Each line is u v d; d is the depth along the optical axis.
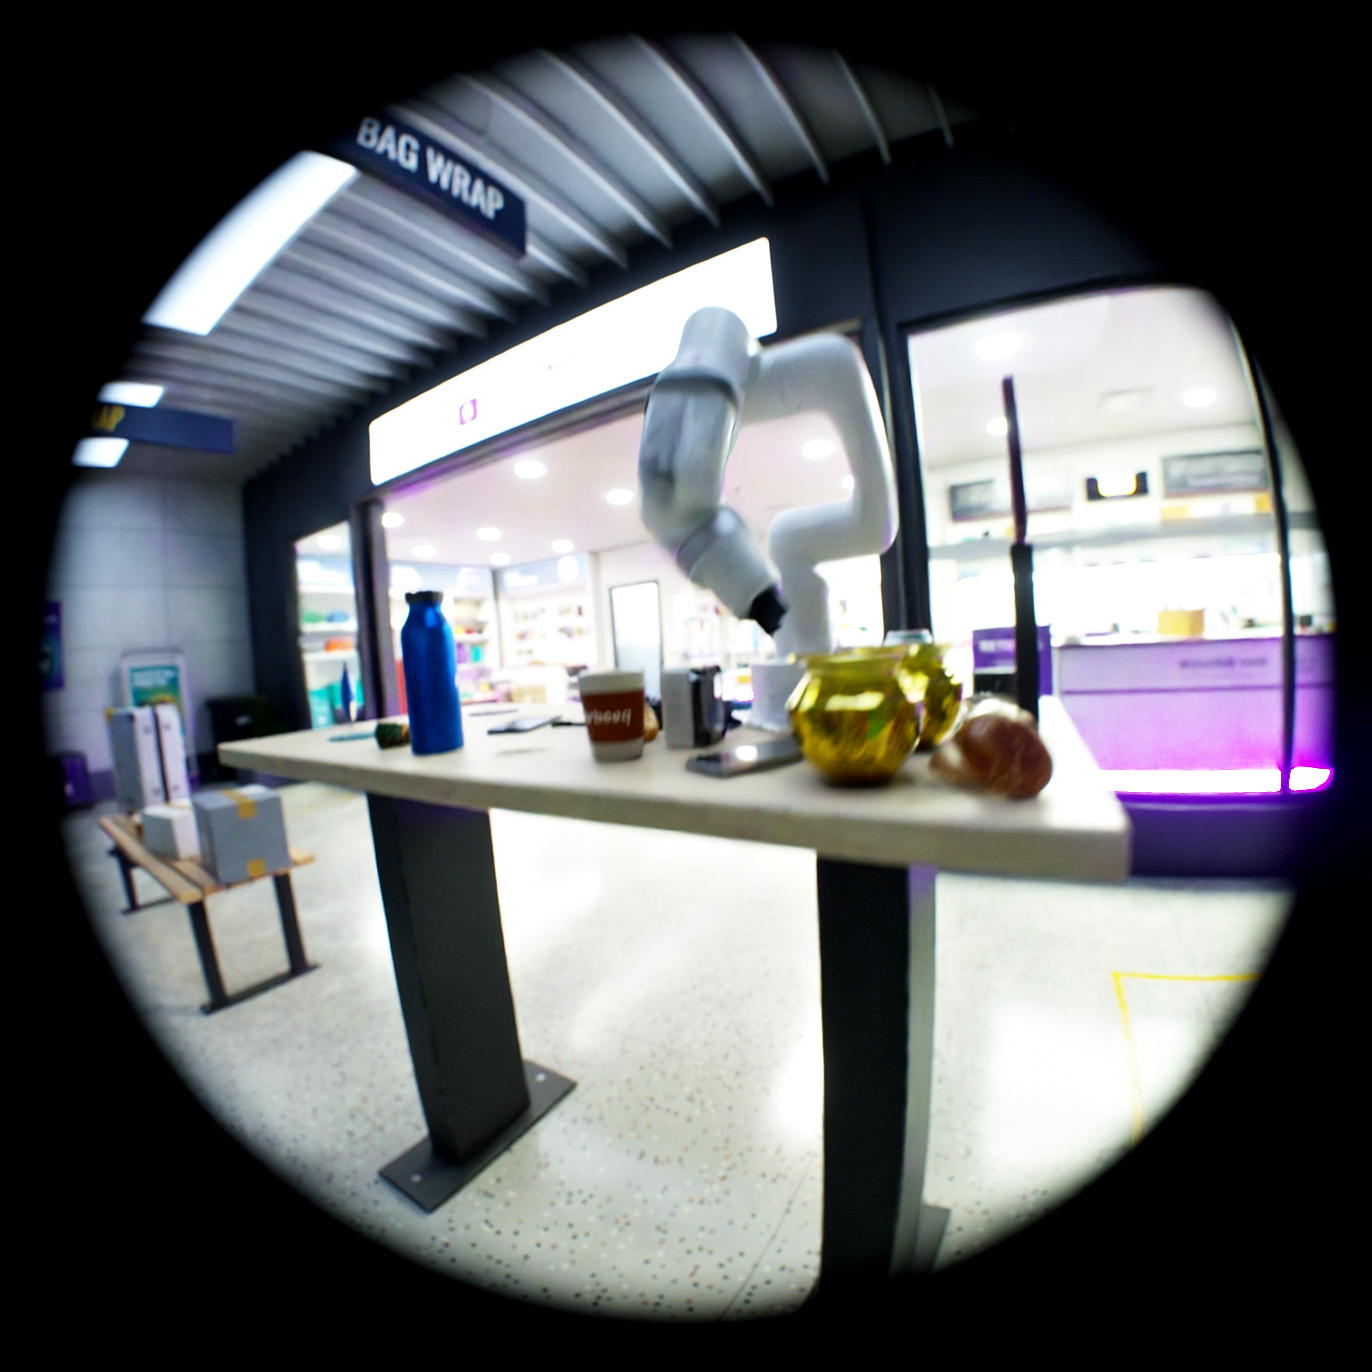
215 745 5.496
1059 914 1.910
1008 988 1.538
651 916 2.217
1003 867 0.327
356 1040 1.484
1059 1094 1.108
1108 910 1.879
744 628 10.575
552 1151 1.107
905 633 0.791
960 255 2.224
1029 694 0.568
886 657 0.410
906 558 2.479
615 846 3.049
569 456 4.624
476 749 0.742
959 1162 0.983
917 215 2.288
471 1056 1.102
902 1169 0.573
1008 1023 1.387
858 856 0.374
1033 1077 1.179
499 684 7.954
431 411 3.812
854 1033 0.591
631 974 1.814
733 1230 0.897
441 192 1.672
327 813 4.061
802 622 0.742
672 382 0.471
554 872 2.737
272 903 2.444
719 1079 1.311
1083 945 1.691
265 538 5.633
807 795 0.418
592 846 3.073
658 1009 1.617
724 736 0.686
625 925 2.156
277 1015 1.582
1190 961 1.478
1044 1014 1.397
